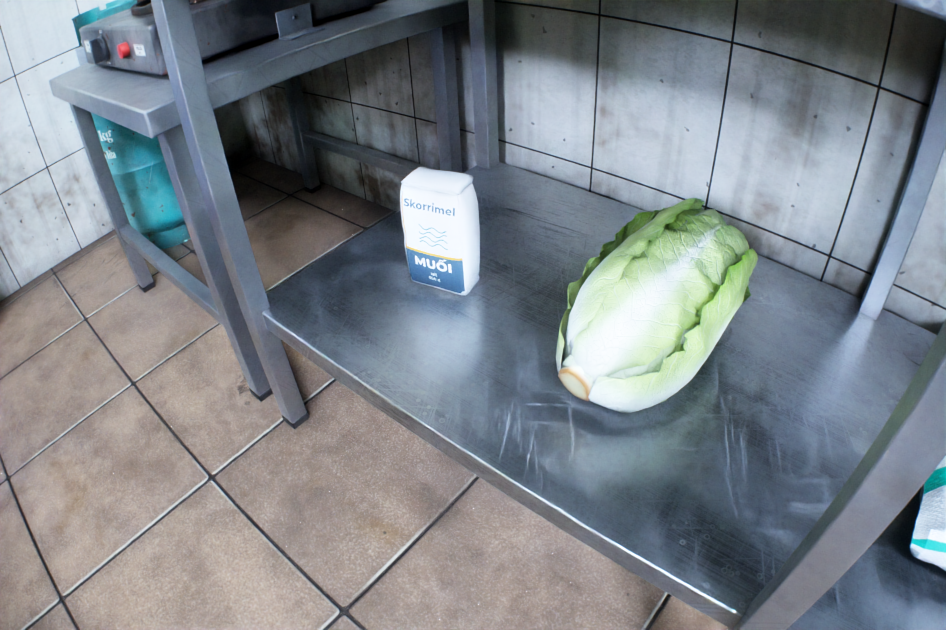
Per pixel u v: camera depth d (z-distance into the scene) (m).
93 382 0.941
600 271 0.562
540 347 0.644
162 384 0.932
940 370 0.189
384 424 0.853
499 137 0.999
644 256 0.558
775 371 0.593
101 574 0.652
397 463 0.799
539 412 0.574
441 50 0.901
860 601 0.382
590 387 0.530
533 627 0.609
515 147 0.988
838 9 0.525
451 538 0.706
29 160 1.107
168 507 0.742
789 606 0.327
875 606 0.376
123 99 0.602
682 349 0.543
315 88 1.266
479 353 0.642
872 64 0.532
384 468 0.793
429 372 0.623
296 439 0.836
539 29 0.821
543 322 0.675
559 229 0.825
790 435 0.525
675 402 0.571
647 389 0.512
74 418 0.873
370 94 1.156
